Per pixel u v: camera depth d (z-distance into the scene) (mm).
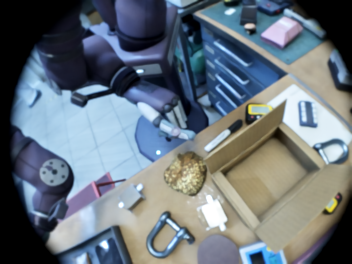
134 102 288
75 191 1407
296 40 536
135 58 430
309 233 301
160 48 424
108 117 1703
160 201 400
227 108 1144
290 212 251
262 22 614
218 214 335
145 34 404
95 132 1653
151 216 388
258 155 395
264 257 286
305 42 524
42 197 255
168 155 449
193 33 1098
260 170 379
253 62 630
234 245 312
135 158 1425
